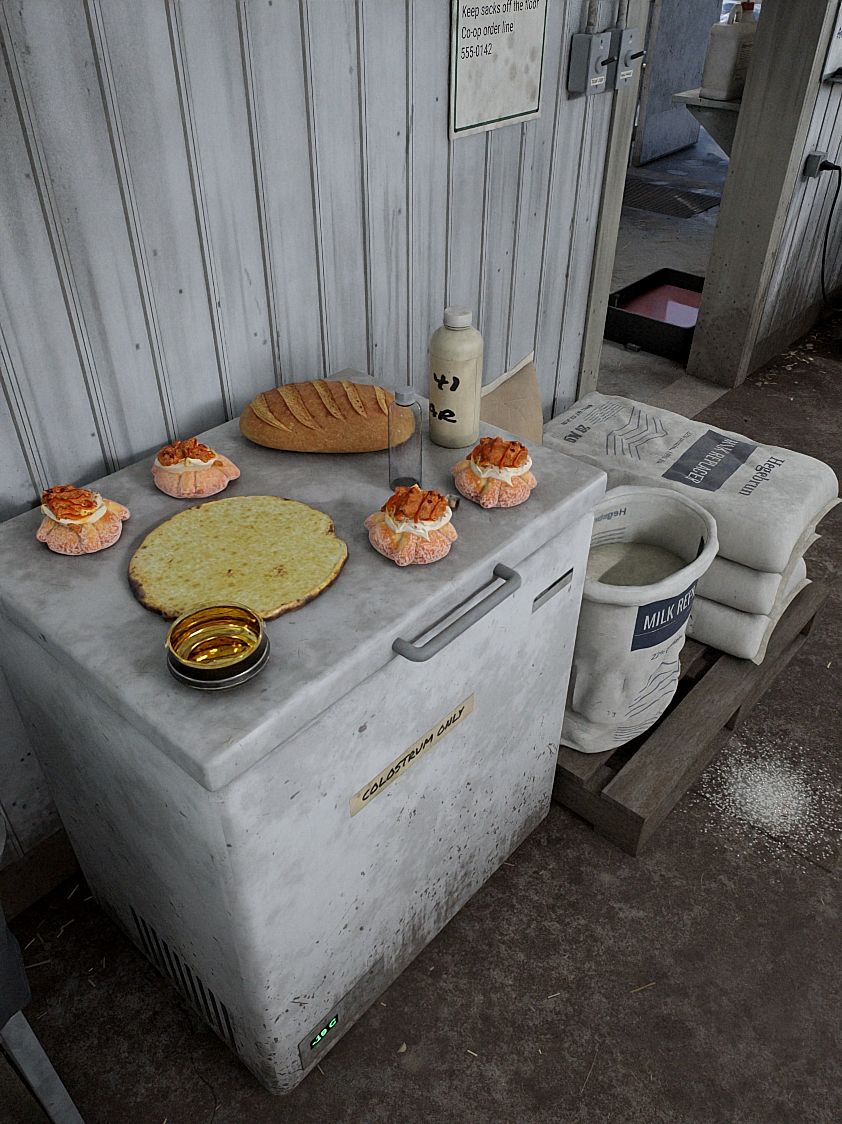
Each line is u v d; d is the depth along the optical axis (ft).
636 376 11.686
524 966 5.248
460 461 4.422
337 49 4.640
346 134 4.919
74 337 4.181
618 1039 4.915
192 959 4.347
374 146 5.111
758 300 10.740
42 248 3.895
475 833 5.054
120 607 3.508
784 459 6.702
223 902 3.496
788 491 6.328
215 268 4.625
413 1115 4.605
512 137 6.017
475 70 5.437
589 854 5.862
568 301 7.431
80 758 3.993
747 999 5.096
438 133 5.463
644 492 5.885
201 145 4.274
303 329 5.283
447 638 3.475
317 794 3.515
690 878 5.722
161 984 5.152
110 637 3.367
